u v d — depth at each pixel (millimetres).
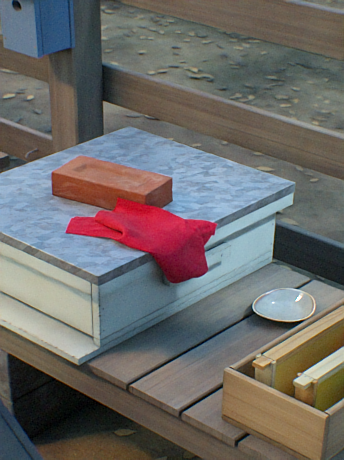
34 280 2161
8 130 3281
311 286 2353
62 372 2191
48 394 2463
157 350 2136
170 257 2070
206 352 2132
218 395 2011
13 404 2389
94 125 2949
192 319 2235
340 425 1824
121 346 2148
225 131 2697
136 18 5512
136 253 2049
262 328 2208
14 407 2395
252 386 1854
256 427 1896
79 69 2819
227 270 2324
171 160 2416
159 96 2794
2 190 2278
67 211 2197
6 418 1118
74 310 2116
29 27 2655
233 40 5382
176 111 2778
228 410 1926
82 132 2926
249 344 2157
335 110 4676
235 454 1935
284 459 1857
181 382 2045
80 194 2220
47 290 2146
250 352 2133
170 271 2085
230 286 2350
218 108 2678
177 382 2045
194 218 2175
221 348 2144
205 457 1999
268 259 2426
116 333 2133
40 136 3192
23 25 2667
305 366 1960
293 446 1853
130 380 2052
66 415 2546
